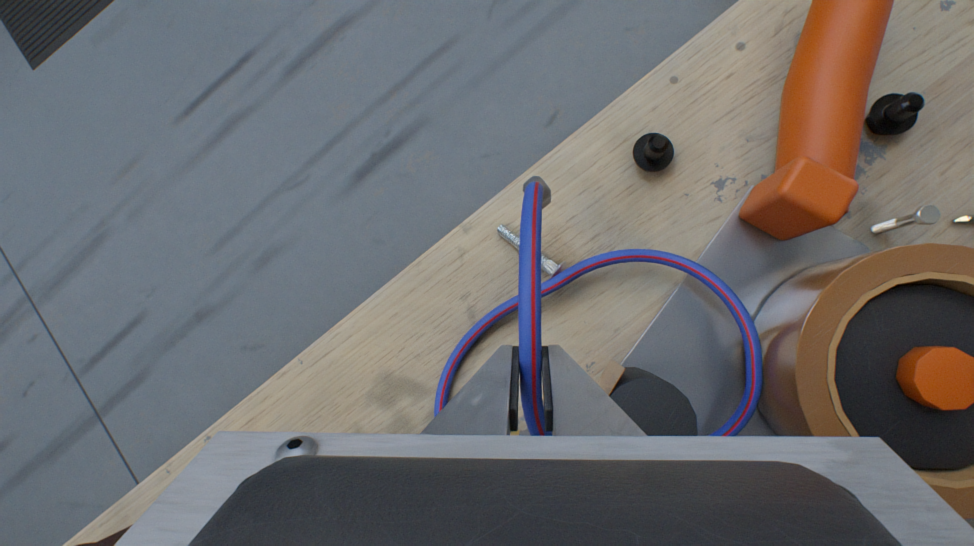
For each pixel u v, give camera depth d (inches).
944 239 8.95
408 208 47.70
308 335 47.79
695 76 9.86
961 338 7.15
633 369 8.85
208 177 51.04
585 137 10.04
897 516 2.21
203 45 52.74
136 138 52.71
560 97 46.76
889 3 8.09
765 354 8.23
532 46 47.65
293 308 48.28
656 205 9.72
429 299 10.15
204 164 51.26
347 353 10.27
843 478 2.44
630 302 9.60
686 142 9.76
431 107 48.43
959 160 9.05
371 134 49.00
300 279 48.49
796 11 9.72
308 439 2.83
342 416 10.15
